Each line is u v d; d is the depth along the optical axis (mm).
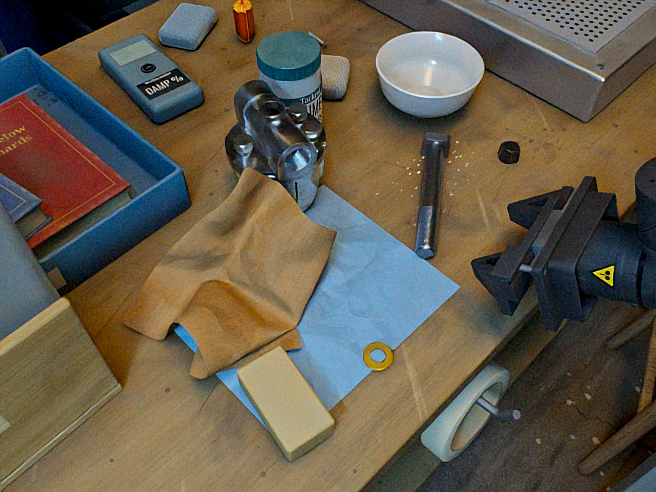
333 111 675
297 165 515
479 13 688
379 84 704
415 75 693
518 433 1273
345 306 522
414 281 538
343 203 593
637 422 1066
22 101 638
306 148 498
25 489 432
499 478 1218
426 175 593
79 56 736
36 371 389
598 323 1431
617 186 607
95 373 438
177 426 460
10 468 424
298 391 450
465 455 1246
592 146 641
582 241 440
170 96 654
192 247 507
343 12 792
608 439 1146
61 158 587
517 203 529
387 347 495
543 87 674
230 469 440
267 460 444
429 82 692
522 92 695
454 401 544
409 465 1055
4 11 1519
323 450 449
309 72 568
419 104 621
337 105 681
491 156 633
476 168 622
